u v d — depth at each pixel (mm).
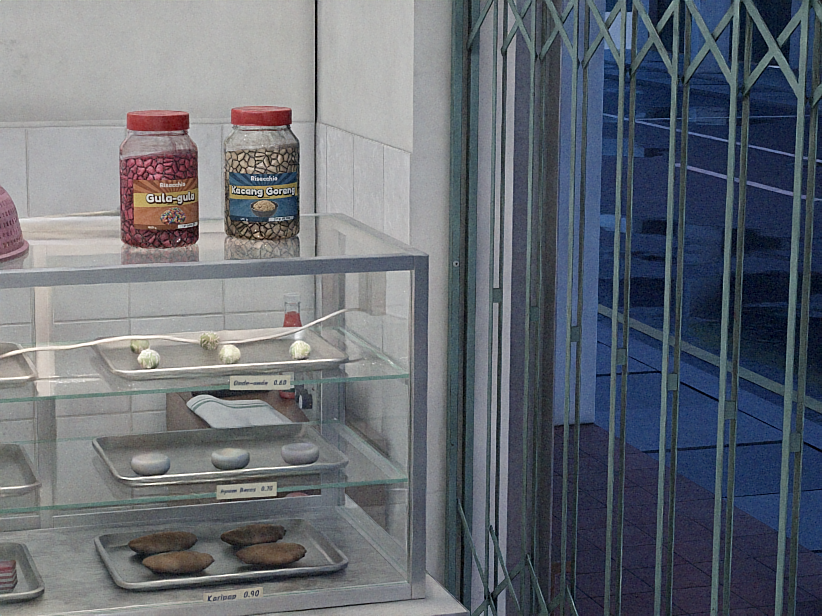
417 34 3555
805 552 5922
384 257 2758
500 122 3633
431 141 3599
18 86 3993
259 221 2886
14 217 2749
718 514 2675
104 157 4066
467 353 3672
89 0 4006
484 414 3727
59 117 4029
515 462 3840
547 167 3749
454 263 3630
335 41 4037
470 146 3602
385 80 3727
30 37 3983
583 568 5749
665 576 5684
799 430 2488
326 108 4126
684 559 5846
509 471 3840
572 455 7000
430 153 3603
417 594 2864
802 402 2478
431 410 3692
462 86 3599
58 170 4042
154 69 4071
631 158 2931
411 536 2847
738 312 2630
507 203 3666
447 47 3577
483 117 3621
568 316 3146
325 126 4120
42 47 3994
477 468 3742
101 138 4057
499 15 3596
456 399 3681
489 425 3520
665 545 5975
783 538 2504
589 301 7364
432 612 2811
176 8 4063
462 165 3625
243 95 4137
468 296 3652
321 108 4163
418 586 2862
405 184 3622
